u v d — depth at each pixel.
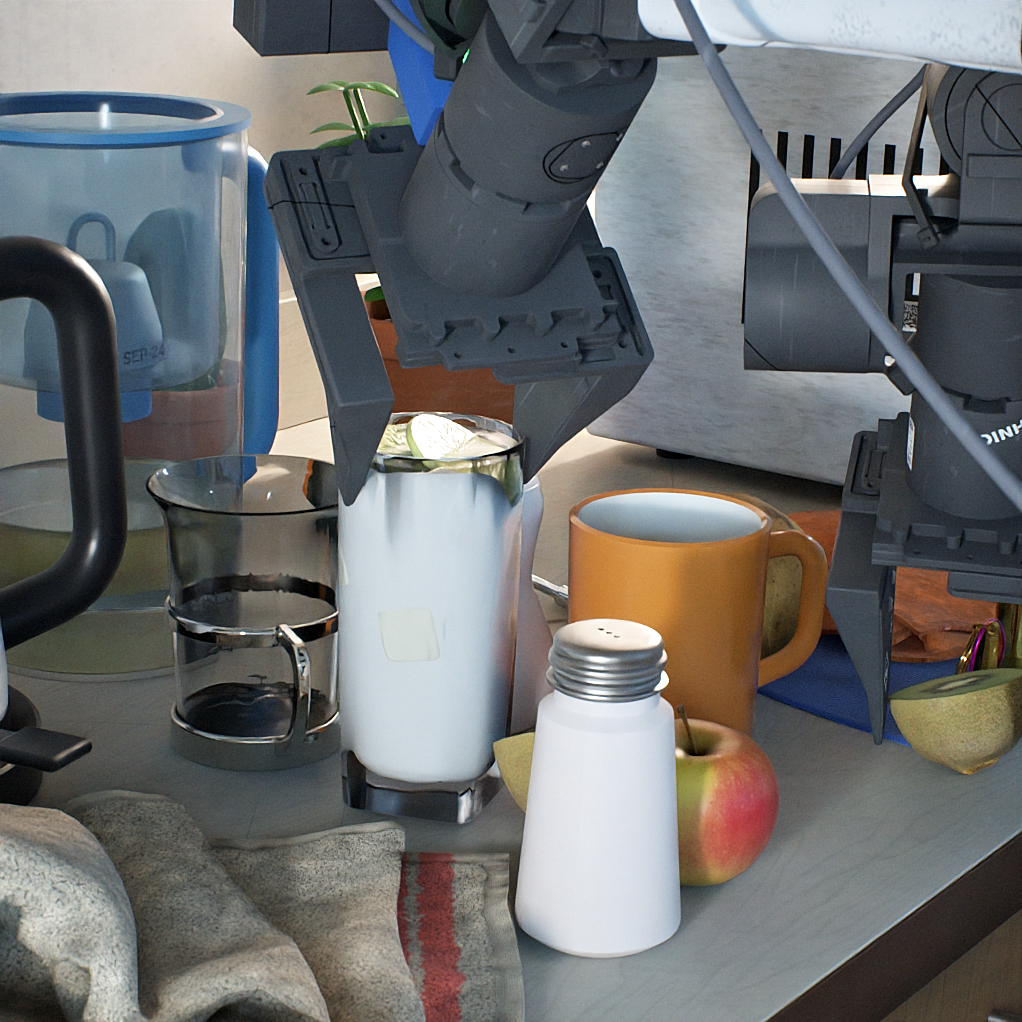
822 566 1.052
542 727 0.838
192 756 1.003
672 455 1.471
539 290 0.872
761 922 0.879
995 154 0.887
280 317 1.487
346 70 1.521
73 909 0.764
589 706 0.828
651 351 0.896
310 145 1.507
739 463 1.412
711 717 1.008
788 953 0.857
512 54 0.782
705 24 0.698
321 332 0.864
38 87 1.318
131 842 0.891
